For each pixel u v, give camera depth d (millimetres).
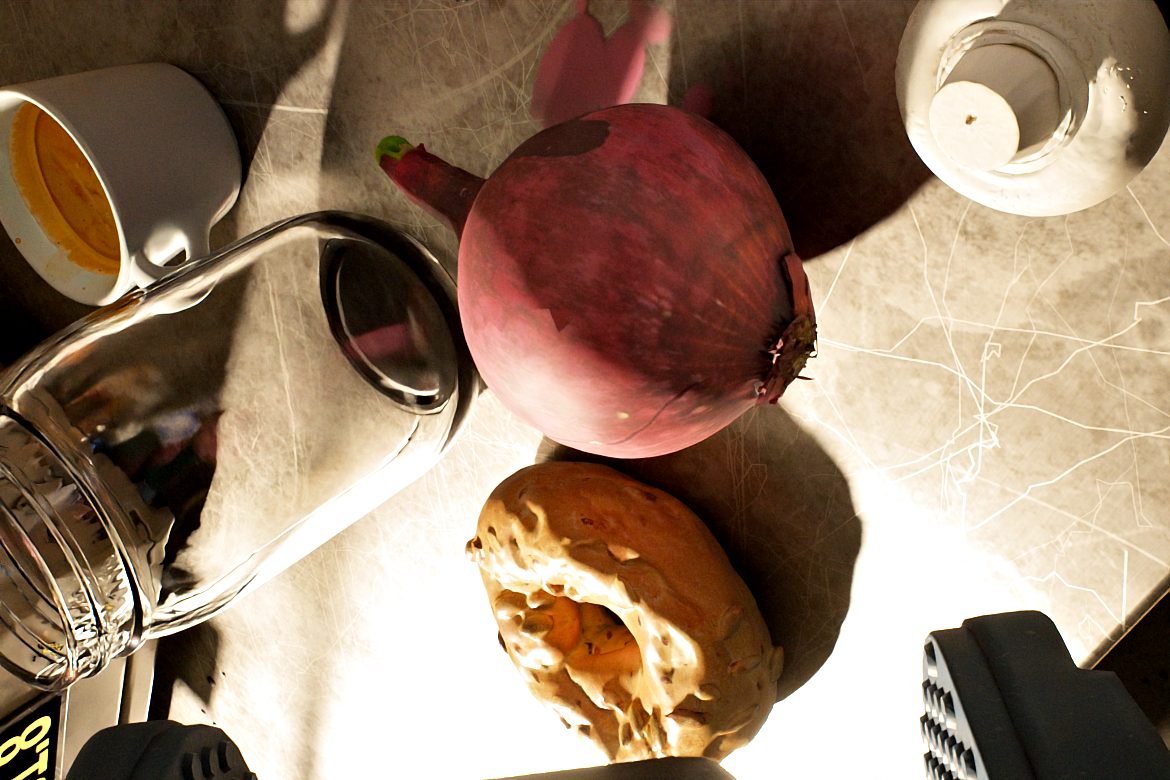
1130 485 317
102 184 415
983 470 339
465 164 399
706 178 302
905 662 381
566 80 363
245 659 607
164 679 665
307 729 601
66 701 580
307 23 412
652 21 340
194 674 643
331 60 413
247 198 466
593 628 438
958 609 362
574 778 74
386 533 502
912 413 344
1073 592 339
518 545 410
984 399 330
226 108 452
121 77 437
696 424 313
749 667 390
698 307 296
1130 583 329
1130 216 291
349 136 423
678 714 393
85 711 604
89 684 591
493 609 439
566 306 295
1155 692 1498
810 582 389
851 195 328
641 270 293
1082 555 333
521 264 298
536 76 369
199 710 657
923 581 365
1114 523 324
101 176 414
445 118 396
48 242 463
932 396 339
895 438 351
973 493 344
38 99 417
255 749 639
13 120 446
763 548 394
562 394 304
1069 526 332
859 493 365
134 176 421
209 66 448
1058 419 321
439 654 515
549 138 310
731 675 389
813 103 323
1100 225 295
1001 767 117
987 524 345
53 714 578
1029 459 330
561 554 395
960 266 319
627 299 294
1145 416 308
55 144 449
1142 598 328
